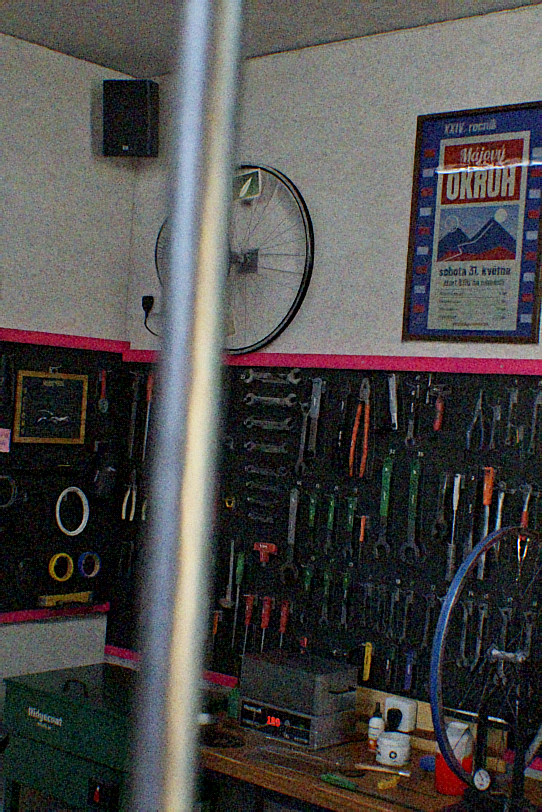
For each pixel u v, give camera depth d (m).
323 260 3.864
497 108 3.445
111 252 4.397
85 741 3.691
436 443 3.532
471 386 3.463
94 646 4.429
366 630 3.670
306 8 3.560
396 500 3.617
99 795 3.595
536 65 3.392
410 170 3.657
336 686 3.445
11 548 4.101
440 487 3.484
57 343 4.187
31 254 4.131
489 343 3.455
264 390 3.976
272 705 3.496
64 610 4.269
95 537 4.378
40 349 4.151
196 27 0.372
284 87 4.001
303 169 3.933
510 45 3.449
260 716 3.519
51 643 4.278
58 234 4.213
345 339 3.794
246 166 4.002
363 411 3.709
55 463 4.222
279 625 3.895
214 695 3.903
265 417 3.969
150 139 4.159
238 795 4.010
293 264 3.945
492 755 3.356
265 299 4.019
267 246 4.022
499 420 3.399
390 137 3.711
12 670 4.157
